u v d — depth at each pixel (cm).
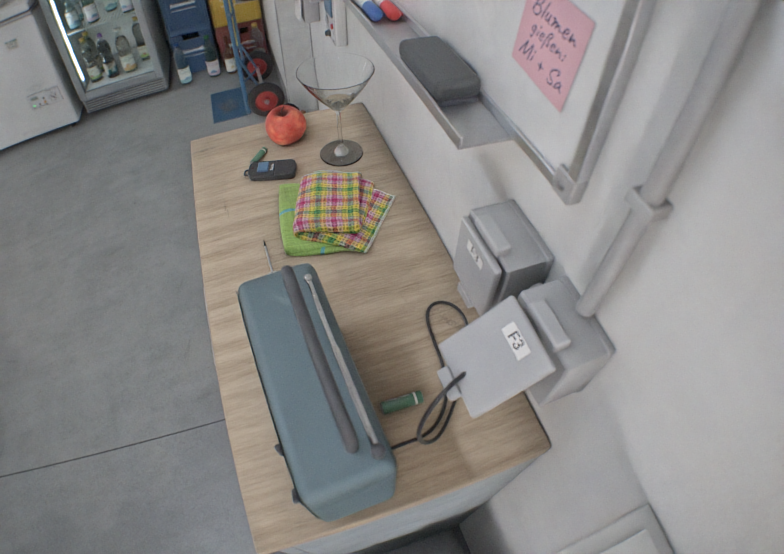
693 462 28.4
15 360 148.8
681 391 28.5
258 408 51.7
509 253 40.2
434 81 39.6
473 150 49.8
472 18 38.8
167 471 130.7
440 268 64.4
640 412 33.5
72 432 134.9
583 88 28.5
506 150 43.0
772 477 21.5
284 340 41.5
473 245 42.2
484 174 49.0
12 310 162.1
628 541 31.5
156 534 118.8
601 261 31.5
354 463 35.2
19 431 132.6
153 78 243.6
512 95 37.1
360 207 68.6
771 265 19.7
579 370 34.7
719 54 17.2
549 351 35.7
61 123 231.3
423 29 49.2
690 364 27.2
